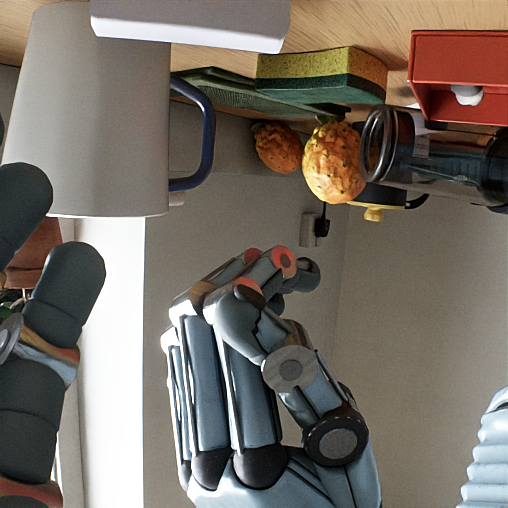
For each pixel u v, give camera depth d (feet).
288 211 3.398
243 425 0.491
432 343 4.320
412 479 4.569
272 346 0.459
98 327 2.384
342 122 1.721
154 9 0.600
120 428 2.403
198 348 0.571
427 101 1.143
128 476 2.430
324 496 0.487
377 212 2.341
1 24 0.884
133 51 0.796
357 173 1.666
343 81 0.943
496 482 0.856
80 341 2.490
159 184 0.903
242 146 2.527
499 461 0.895
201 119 2.174
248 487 0.477
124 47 0.783
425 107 1.105
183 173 2.286
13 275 1.651
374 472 0.513
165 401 2.450
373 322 4.623
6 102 1.315
